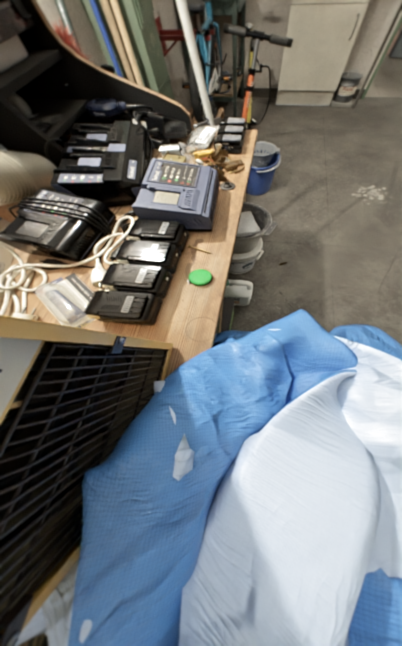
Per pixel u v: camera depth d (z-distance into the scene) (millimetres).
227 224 500
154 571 158
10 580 120
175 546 168
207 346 369
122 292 357
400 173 1679
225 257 456
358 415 257
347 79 1982
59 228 412
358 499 186
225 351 336
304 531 174
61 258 452
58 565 165
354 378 291
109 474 169
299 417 236
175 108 631
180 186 450
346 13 1591
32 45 526
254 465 215
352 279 1248
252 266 1260
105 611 143
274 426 232
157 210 418
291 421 233
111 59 970
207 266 446
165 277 392
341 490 192
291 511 185
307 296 1205
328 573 155
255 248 1068
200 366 301
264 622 149
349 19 1617
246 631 150
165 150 597
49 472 277
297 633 141
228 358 327
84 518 155
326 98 2152
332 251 1346
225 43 1958
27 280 434
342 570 154
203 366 302
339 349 324
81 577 142
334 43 1746
